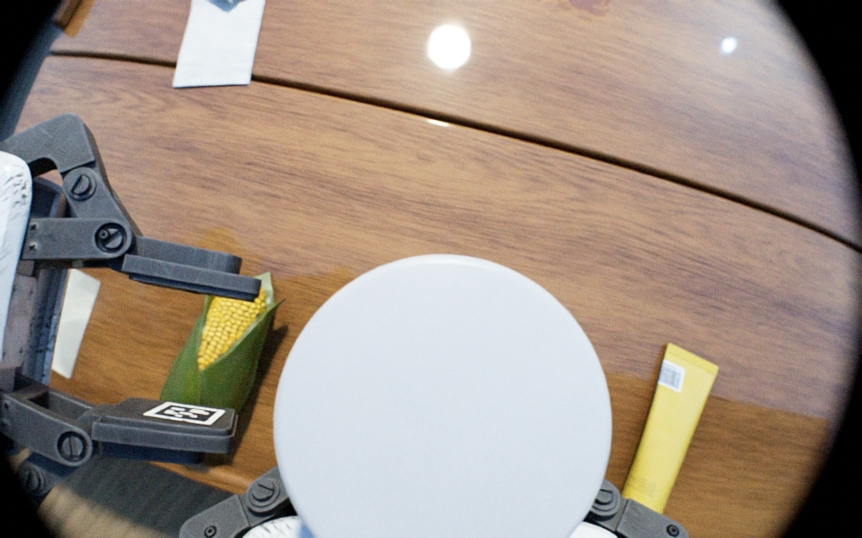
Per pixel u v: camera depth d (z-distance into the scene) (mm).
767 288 331
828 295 329
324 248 341
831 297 328
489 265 73
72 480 443
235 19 363
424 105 352
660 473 291
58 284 131
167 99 357
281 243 342
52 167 116
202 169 350
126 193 349
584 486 66
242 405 330
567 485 66
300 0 367
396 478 66
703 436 320
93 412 108
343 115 352
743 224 337
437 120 352
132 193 349
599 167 344
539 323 71
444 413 68
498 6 363
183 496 442
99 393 332
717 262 334
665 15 361
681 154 344
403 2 365
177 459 113
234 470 315
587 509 65
